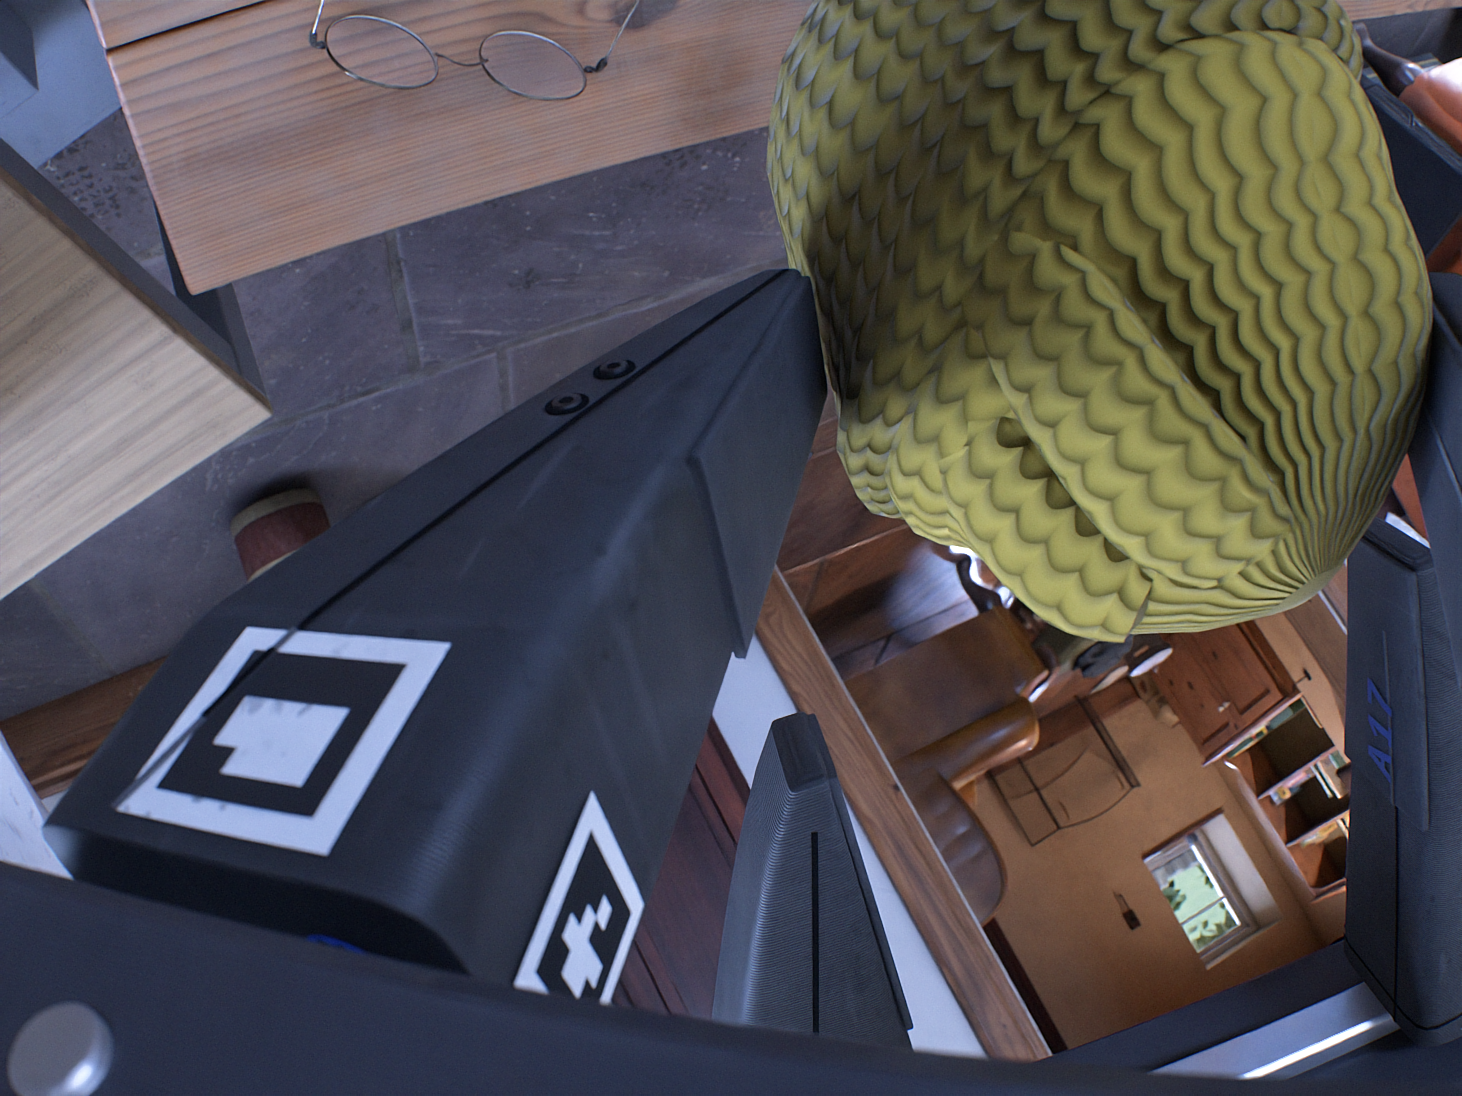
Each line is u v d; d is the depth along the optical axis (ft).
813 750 0.467
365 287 5.197
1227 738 20.256
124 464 2.597
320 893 0.211
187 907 0.238
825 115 0.389
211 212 1.542
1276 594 0.353
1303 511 0.332
